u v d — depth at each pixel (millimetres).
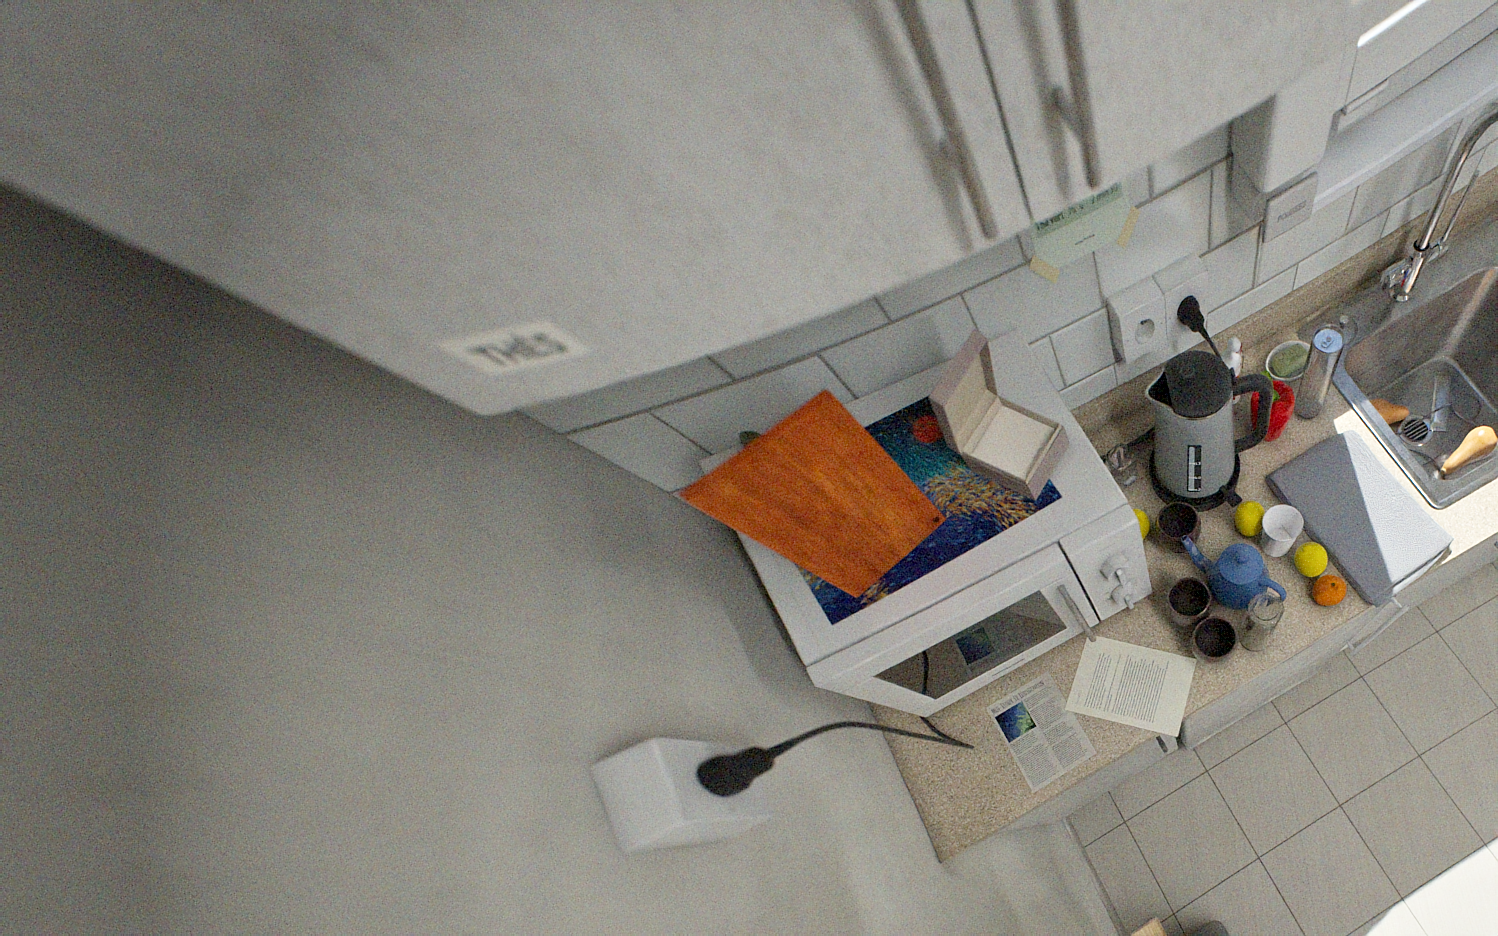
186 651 350
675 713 553
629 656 548
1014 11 334
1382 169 898
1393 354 1171
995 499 691
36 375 388
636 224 329
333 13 267
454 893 362
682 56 296
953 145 325
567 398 637
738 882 509
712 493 469
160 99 273
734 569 785
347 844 345
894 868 722
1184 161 739
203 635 358
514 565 513
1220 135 741
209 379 444
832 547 584
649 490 732
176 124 277
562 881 404
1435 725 1777
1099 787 1397
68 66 266
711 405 694
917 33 290
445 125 290
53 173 281
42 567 340
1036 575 670
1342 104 827
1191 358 801
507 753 421
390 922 340
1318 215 927
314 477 446
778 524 525
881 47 319
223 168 286
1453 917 1631
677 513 751
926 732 887
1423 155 960
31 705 312
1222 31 393
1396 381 1263
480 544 502
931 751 879
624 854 443
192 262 303
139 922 296
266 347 485
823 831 638
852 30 311
